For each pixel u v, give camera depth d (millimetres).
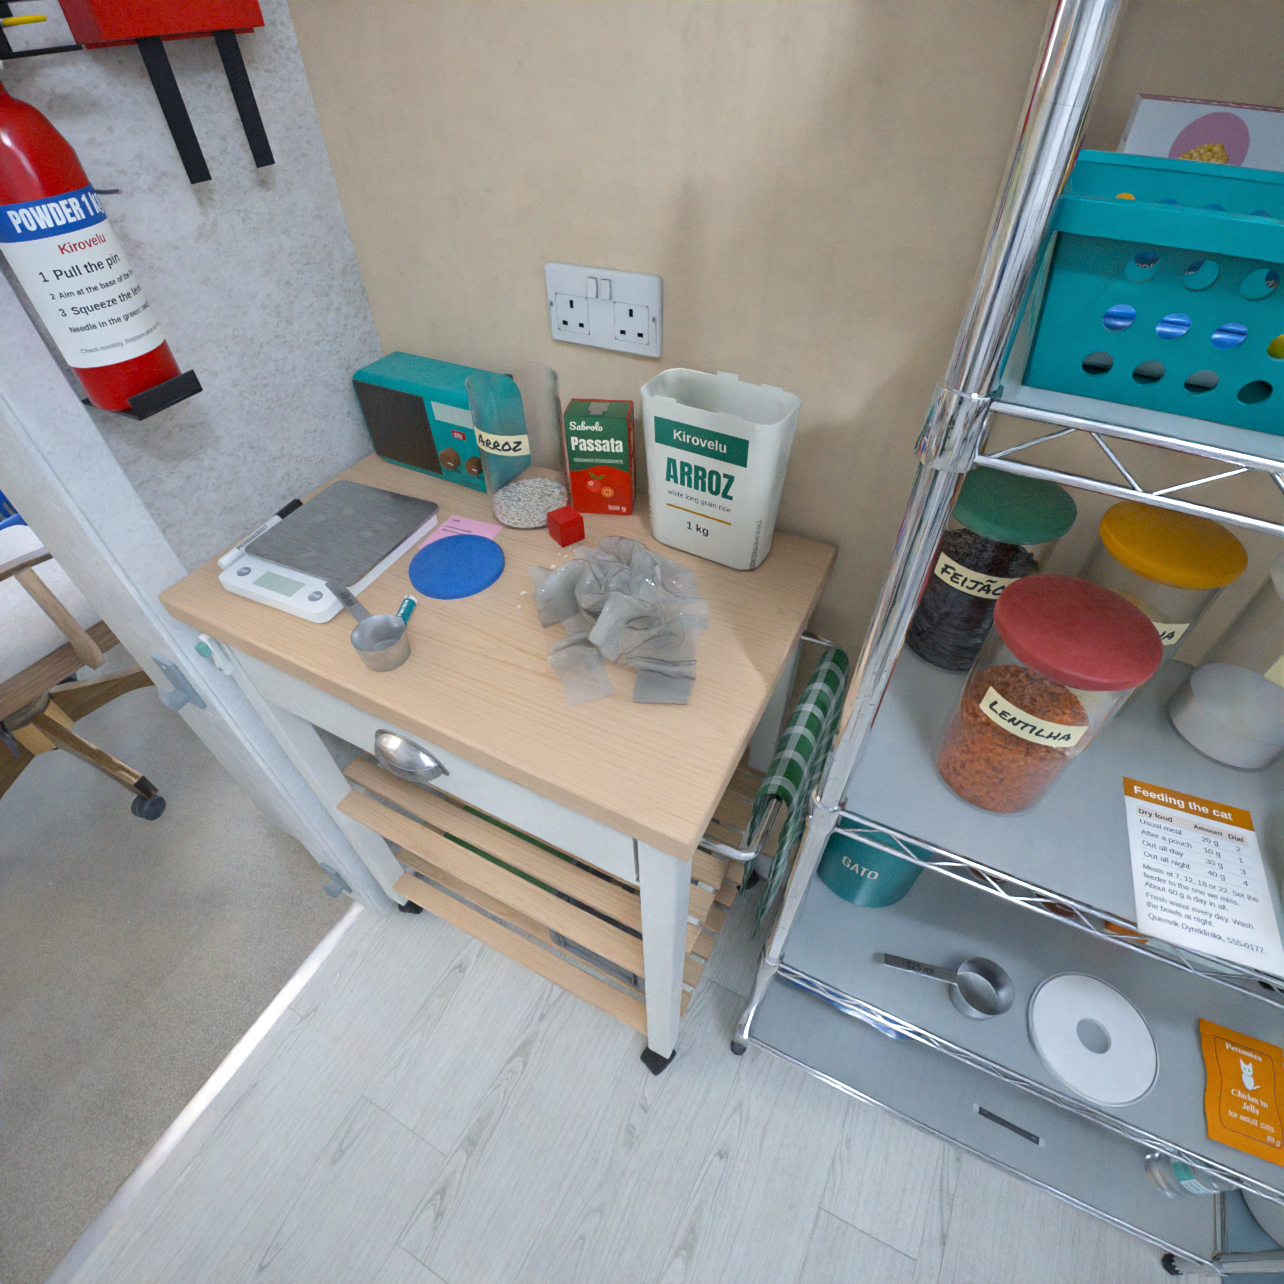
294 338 801
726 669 637
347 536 764
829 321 627
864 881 820
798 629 678
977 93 468
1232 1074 703
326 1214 1017
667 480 703
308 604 691
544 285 743
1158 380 275
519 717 600
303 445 864
